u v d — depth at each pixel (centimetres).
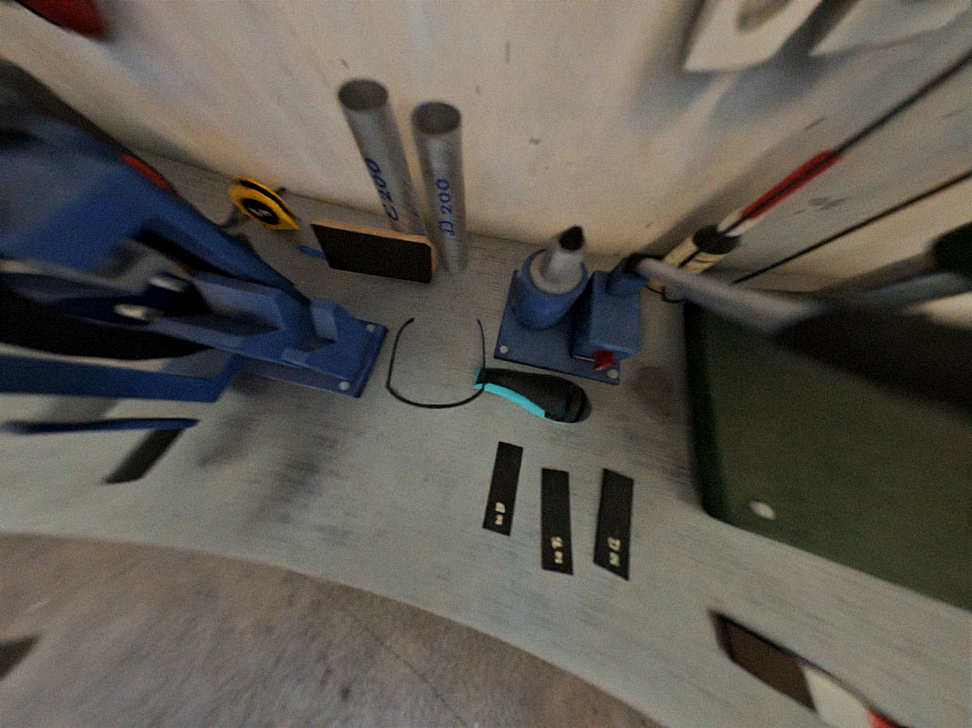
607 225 38.8
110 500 31.1
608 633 26.0
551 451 31.7
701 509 29.5
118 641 98.1
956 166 29.6
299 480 31.0
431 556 28.0
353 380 33.2
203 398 31.2
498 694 89.3
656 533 28.7
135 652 96.9
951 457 28.7
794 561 28.3
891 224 34.3
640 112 27.1
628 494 29.6
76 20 30.9
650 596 26.9
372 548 28.4
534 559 27.8
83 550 107.0
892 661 26.4
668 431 32.5
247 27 30.5
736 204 33.3
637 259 26.7
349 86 25.9
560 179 34.0
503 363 36.2
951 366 8.9
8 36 42.6
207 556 104.0
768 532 26.1
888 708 25.6
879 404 30.4
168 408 34.5
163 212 20.4
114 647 97.7
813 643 26.4
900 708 25.6
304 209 47.7
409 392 34.8
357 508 29.8
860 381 10.4
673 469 31.0
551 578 27.3
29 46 42.6
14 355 21.4
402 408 34.0
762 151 28.7
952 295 26.9
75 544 107.8
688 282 19.1
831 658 26.2
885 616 27.3
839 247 37.1
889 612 27.4
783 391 30.8
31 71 46.2
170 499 30.8
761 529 26.1
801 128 27.2
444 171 25.9
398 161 28.5
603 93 26.4
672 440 32.1
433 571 27.6
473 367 36.0
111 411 34.6
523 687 89.7
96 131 29.5
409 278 39.3
